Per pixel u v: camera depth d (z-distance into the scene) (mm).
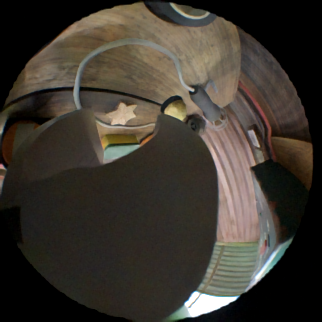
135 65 61
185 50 51
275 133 97
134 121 165
